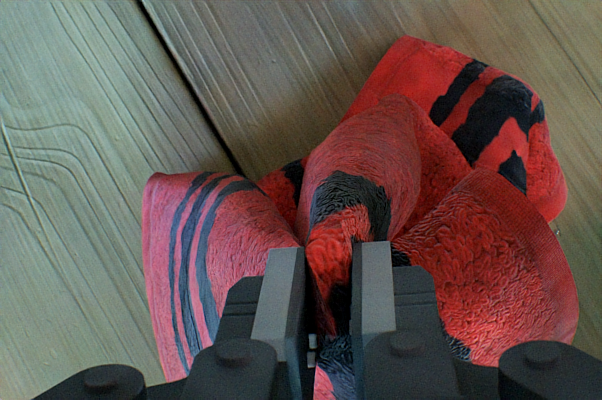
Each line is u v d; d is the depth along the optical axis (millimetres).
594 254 387
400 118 333
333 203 184
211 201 301
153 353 403
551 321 211
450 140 383
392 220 244
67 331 410
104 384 130
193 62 426
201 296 260
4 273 419
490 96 383
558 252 200
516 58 407
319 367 193
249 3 428
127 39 432
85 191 421
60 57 435
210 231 263
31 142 429
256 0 428
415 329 140
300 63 419
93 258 415
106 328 408
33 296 415
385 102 348
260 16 426
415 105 380
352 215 181
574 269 387
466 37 412
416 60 400
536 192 381
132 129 423
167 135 421
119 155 422
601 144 396
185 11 431
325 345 169
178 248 317
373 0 421
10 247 421
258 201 258
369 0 421
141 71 428
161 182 384
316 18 422
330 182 196
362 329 143
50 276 416
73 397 130
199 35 428
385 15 419
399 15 418
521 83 382
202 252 264
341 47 418
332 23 421
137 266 411
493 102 381
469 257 190
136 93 427
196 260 271
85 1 439
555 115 401
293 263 168
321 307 168
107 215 417
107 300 410
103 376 132
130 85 428
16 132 431
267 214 245
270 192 398
